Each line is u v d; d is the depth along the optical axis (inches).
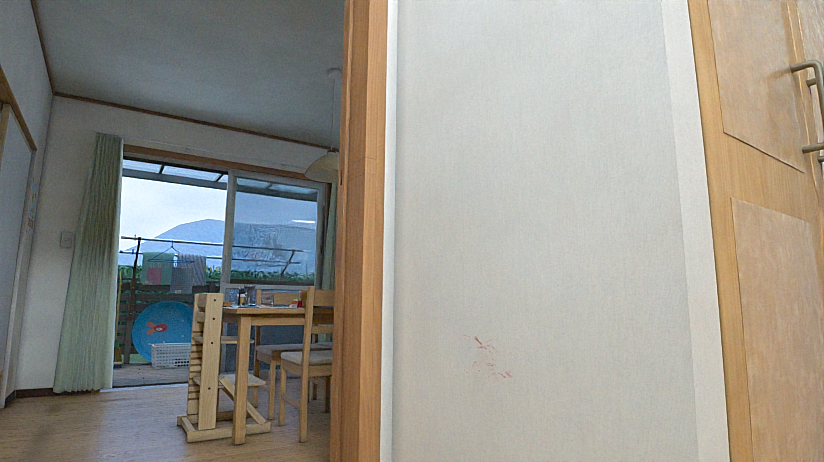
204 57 132.44
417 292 35.00
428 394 32.67
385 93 39.83
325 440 103.17
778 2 31.48
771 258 24.36
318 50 128.86
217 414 118.30
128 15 112.21
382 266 37.52
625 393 20.55
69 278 147.78
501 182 28.52
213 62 135.28
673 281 19.26
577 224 23.58
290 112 171.47
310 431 110.28
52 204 149.74
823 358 27.45
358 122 39.60
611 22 22.92
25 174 129.29
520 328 26.13
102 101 161.09
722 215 21.57
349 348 37.09
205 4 108.37
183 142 175.31
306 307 105.17
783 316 24.39
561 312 23.90
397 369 36.31
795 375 24.44
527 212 26.51
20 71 103.63
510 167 27.99
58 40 122.64
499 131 29.09
